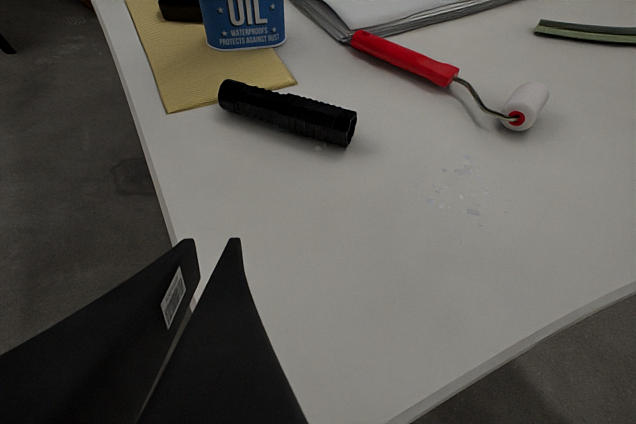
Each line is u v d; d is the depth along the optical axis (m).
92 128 1.471
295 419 0.061
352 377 0.234
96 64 1.749
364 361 0.241
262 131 0.381
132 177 1.320
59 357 0.076
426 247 0.299
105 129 1.472
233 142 0.368
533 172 0.362
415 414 0.227
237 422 0.060
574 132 0.404
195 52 0.468
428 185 0.344
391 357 0.243
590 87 0.459
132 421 0.087
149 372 0.093
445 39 0.526
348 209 0.321
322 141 0.376
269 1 0.445
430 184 0.345
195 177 0.336
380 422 0.220
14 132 1.429
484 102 0.433
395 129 0.394
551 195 0.343
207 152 0.357
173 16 0.509
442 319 0.261
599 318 1.071
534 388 0.942
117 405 0.080
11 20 1.894
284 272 0.279
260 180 0.338
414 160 0.365
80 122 1.489
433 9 0.553
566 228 0.319
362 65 0.473
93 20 1.993
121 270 1.088
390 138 0.384
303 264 0.284
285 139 0.375
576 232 0.317
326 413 0.221
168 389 0.067
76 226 1.178
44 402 0.067
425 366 0.241
